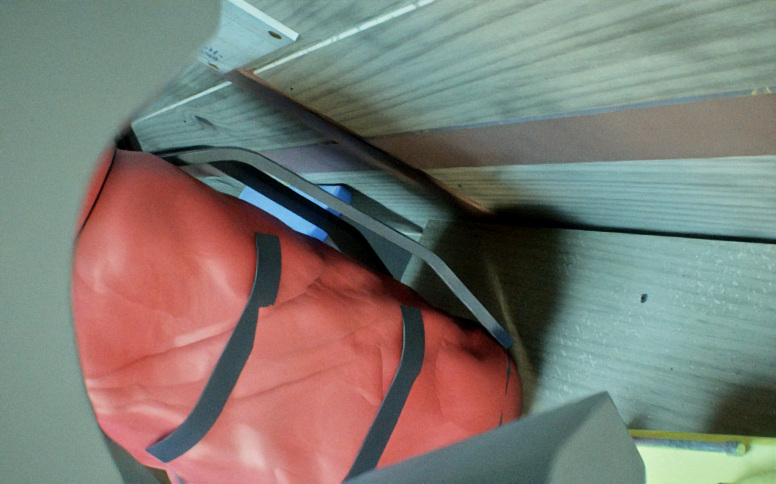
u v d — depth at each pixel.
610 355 0.674
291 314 0.631
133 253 0.588
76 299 0.580
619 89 0.488
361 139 0.852
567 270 0.769
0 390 0.068
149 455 0.630
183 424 0.608
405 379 0.662
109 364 0.589
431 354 0.681
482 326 0.735
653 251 0.686
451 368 0.681
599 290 0.720
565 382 0.704
